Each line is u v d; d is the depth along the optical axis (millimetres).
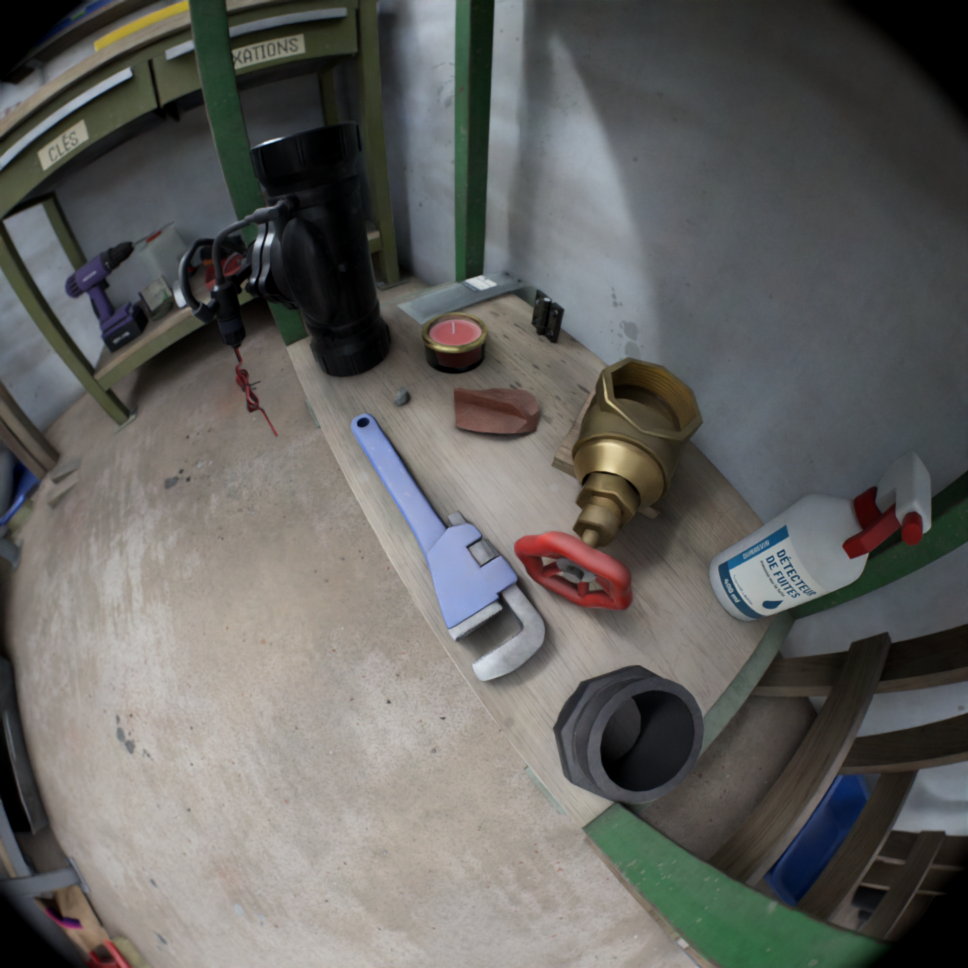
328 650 421
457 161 387
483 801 326
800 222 164
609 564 202
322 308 322
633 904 216
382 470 327
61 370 601
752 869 99
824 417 244
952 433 103
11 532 433
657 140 223
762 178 166
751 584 238
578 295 483
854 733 138
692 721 168
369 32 262
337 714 377
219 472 559
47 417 637
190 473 557
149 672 363
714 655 259
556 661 264
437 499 339
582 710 198
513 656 246
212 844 234
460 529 292
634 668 213
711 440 407
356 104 579
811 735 184
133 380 726
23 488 512
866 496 135
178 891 153
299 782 320
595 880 250
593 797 202
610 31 135
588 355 459
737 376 327
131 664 362
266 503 530
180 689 360
